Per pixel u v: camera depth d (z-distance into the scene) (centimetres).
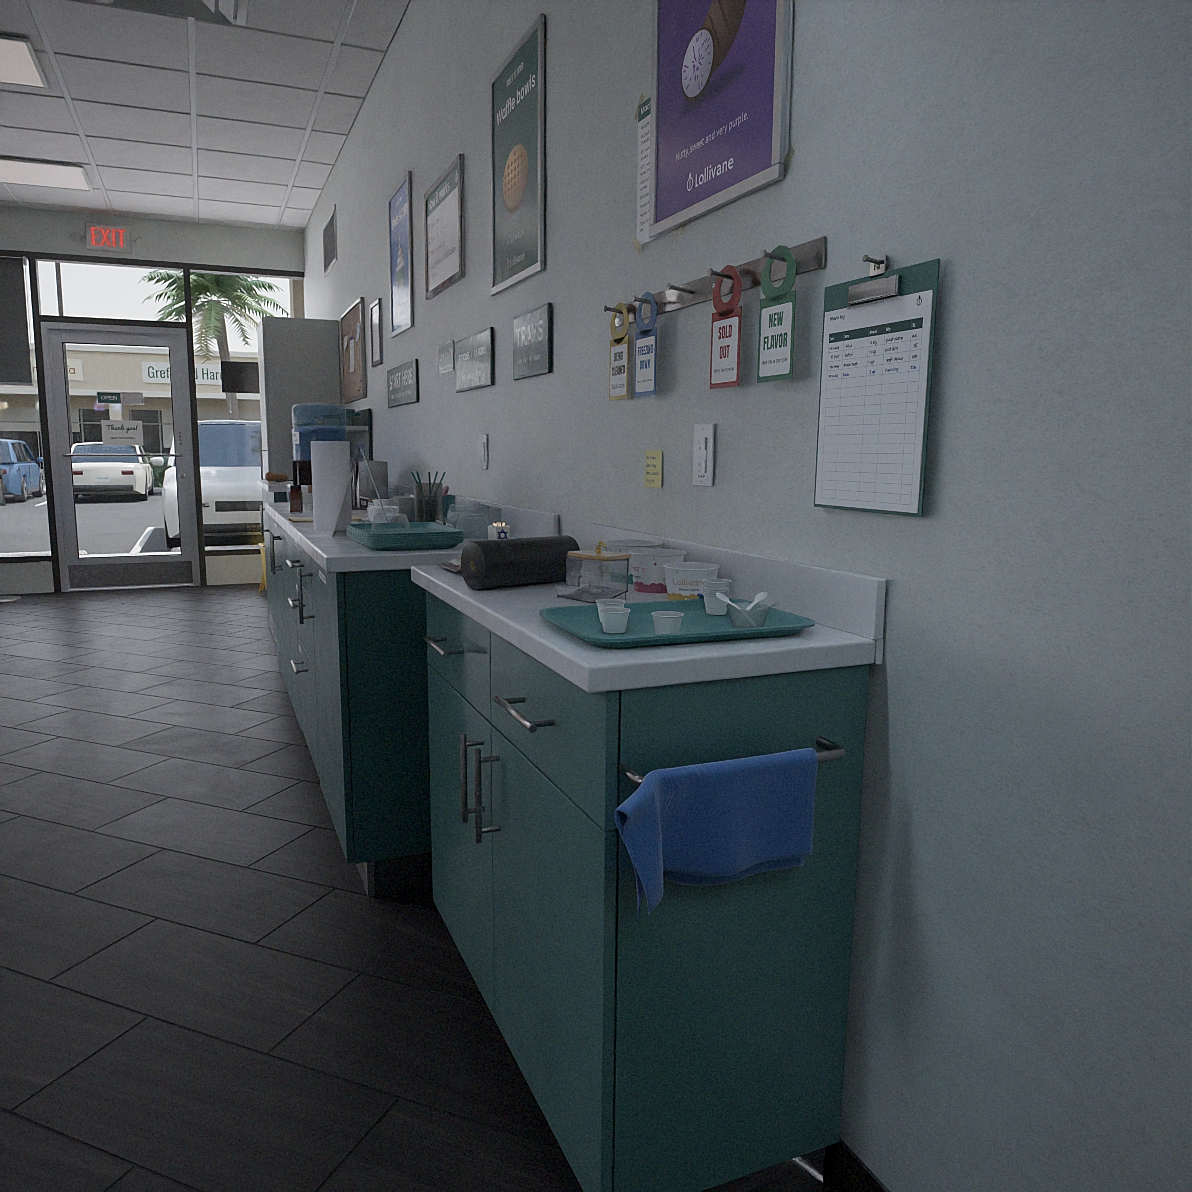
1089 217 93.6
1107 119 91.0
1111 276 91.7
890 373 120.0
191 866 251.7
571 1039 130.1
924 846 121.2
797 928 129.3
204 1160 146.8
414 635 230.0
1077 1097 100.5
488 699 160.2
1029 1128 107.0
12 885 238.9
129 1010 186.5
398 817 235.4
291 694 375.6
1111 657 94.2
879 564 126.5
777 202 143.7
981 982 113.0
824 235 133.5
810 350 138.2
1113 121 90.4
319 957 207.3
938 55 111.1
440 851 203.1
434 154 342.0
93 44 402.7
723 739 119.3
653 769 115.8
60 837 269.1
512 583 169.3
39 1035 177.5
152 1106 158.8
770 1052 130.8
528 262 249.4
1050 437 99.6
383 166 432.9
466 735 162.8
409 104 376.2
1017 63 100.5
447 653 171.8
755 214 149.6
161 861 254.5
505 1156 148.8
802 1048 133.2
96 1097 160.7
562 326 231.2
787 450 145.1
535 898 141.8
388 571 225.0
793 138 139.0
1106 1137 97.3
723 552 161.2
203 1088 163.7
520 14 247.6
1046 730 102.2
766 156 144.2
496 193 272.2
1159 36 85.4
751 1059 129.6
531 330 248.9
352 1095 162.6
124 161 569.8
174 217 709.6
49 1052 172.6
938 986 120.0
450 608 182.2
